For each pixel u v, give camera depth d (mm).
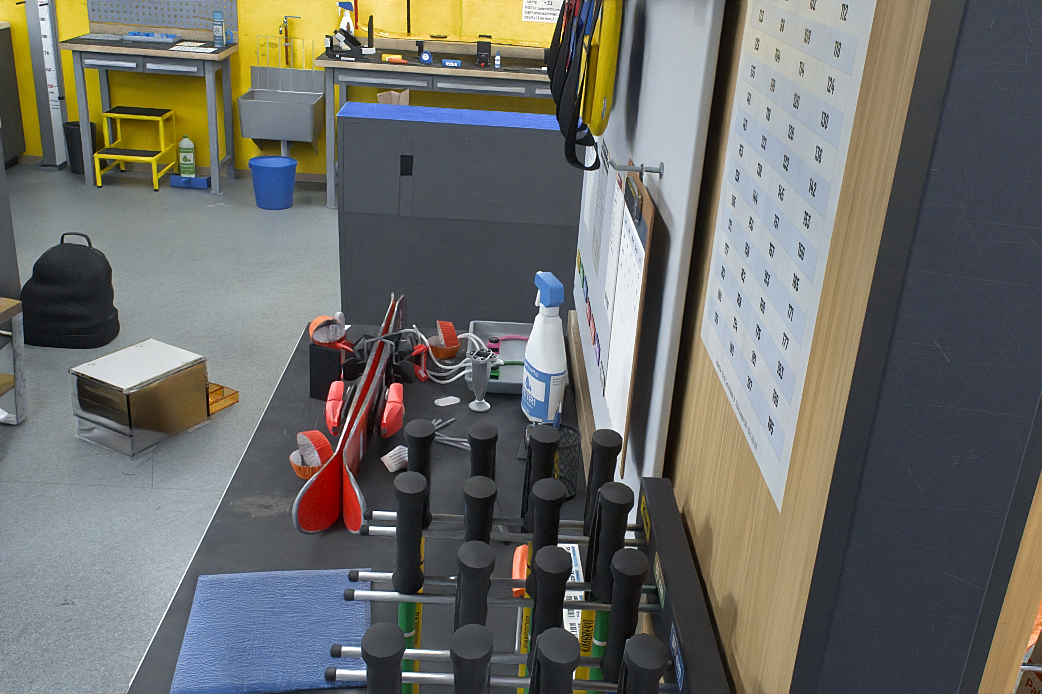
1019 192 477
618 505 863
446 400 1936
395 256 3494
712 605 898
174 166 6761
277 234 5769
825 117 614
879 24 578
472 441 953
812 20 651
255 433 1774
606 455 956
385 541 1501
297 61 6574
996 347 507
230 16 6452
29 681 2468
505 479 1685
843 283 611
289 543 1482
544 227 3436
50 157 6781
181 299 4774
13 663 2521
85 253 4137
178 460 3443
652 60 1251
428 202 3397
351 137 3312
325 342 2073
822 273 603
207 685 1204
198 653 1252
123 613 2713
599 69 1319
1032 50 453
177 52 6061
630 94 1442
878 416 520
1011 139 468
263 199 6173
